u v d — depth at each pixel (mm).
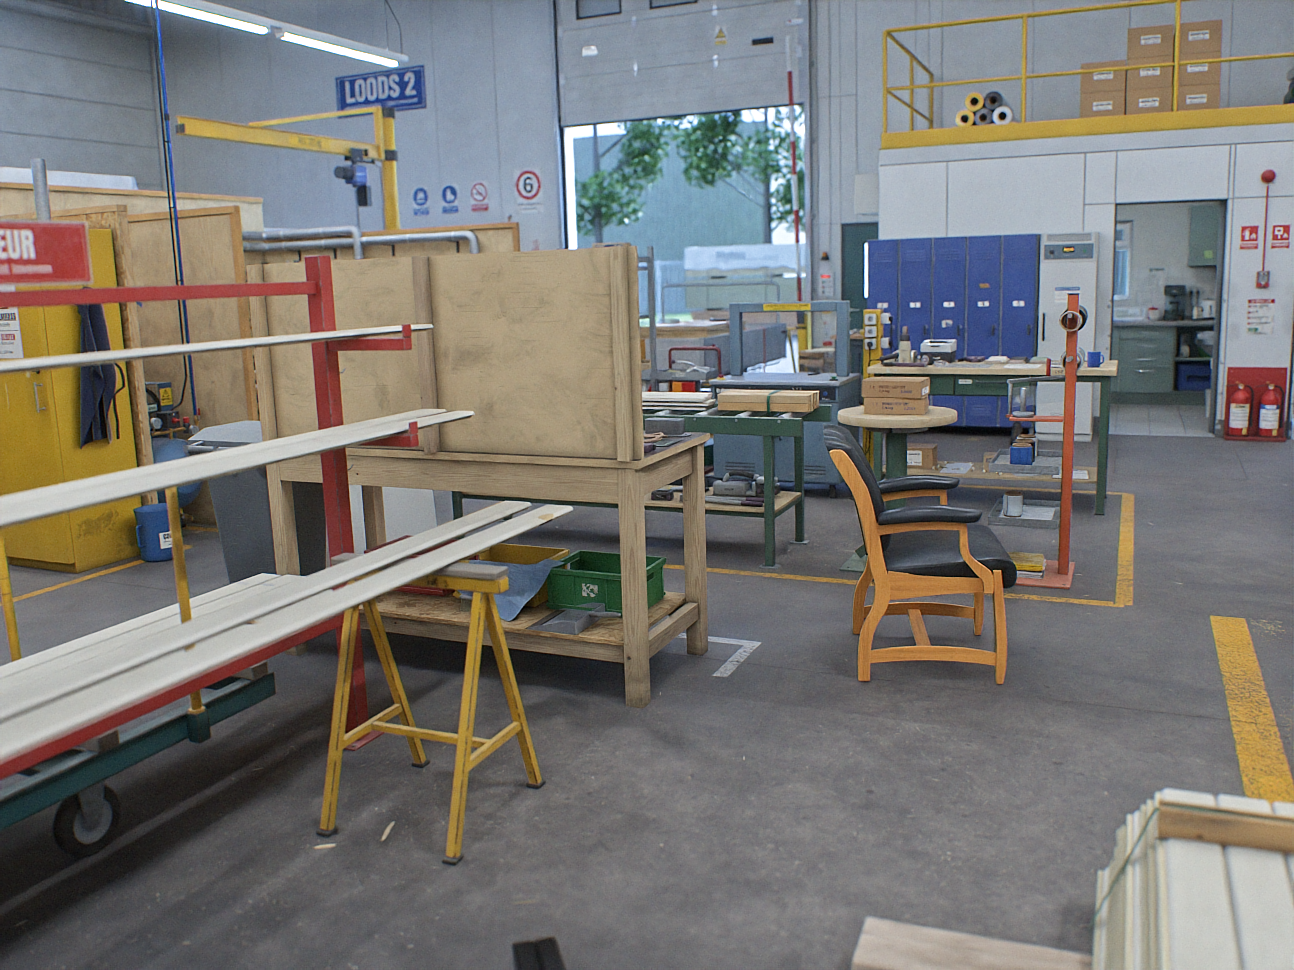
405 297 3985
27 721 1892
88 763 2809
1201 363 11537
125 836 3022
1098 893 2410
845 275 13148
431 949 2471
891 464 5511
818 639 4507
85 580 5795
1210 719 3566
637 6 13564
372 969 2401
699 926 2531
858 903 2601
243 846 2956
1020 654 4246
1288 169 8767
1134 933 1990
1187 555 5587
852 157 12862
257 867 2845
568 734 3642
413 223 15593
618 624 4031
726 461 7538
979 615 4458
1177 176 9120
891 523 3868
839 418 5489
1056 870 2707
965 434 9930
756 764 3372
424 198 15436
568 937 2504
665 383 10037
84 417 5882
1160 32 9338
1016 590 5091
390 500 5977
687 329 11058
